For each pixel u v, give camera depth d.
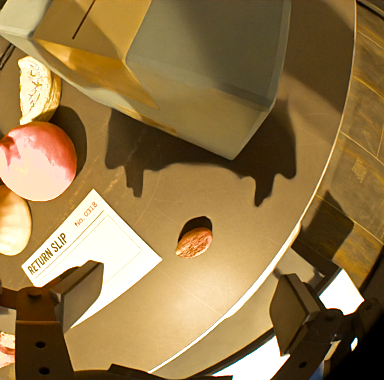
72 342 0.148
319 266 0.193
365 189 0.434
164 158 0.178
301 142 0.123
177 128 0.138
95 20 0.083
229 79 0.053
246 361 0.138
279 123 0.138
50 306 0.055
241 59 0.053
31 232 0.216
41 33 0.097
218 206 0.144
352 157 0.530
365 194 0.425
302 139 0.124
